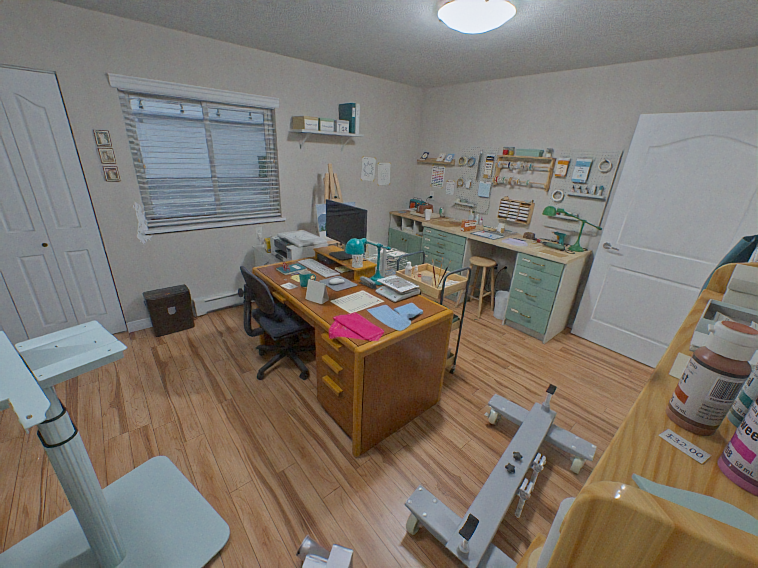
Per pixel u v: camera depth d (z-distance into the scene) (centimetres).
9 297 236.9
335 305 201.4
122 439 189.1
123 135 248.3
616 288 292.1
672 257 257.5
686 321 49.3
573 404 235.9
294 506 159.2
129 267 277.5
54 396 101.2
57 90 220.2
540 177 336.3
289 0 186.2
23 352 101.4
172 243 292.8
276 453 185.9
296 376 248.5
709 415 27.6
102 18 222.3
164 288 292.6
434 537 149.7
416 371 197.5
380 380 176.2
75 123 229.8
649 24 191.0
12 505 152.9
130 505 151.6
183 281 308.9
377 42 250.8
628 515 16.7
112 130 243.4
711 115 226.3
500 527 155.2
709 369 26.9
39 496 157.3
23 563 129.2
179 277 305.6
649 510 16.1
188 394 225.1
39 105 217.2
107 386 228.1
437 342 202.8
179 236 294.7
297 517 154.6
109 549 125.6
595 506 17.9
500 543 148.8
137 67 241.4
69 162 234.9
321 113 344.7
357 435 178.3
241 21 223.0
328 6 191.2
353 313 192.4
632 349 291.5
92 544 122.0
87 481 113.3
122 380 234.5
